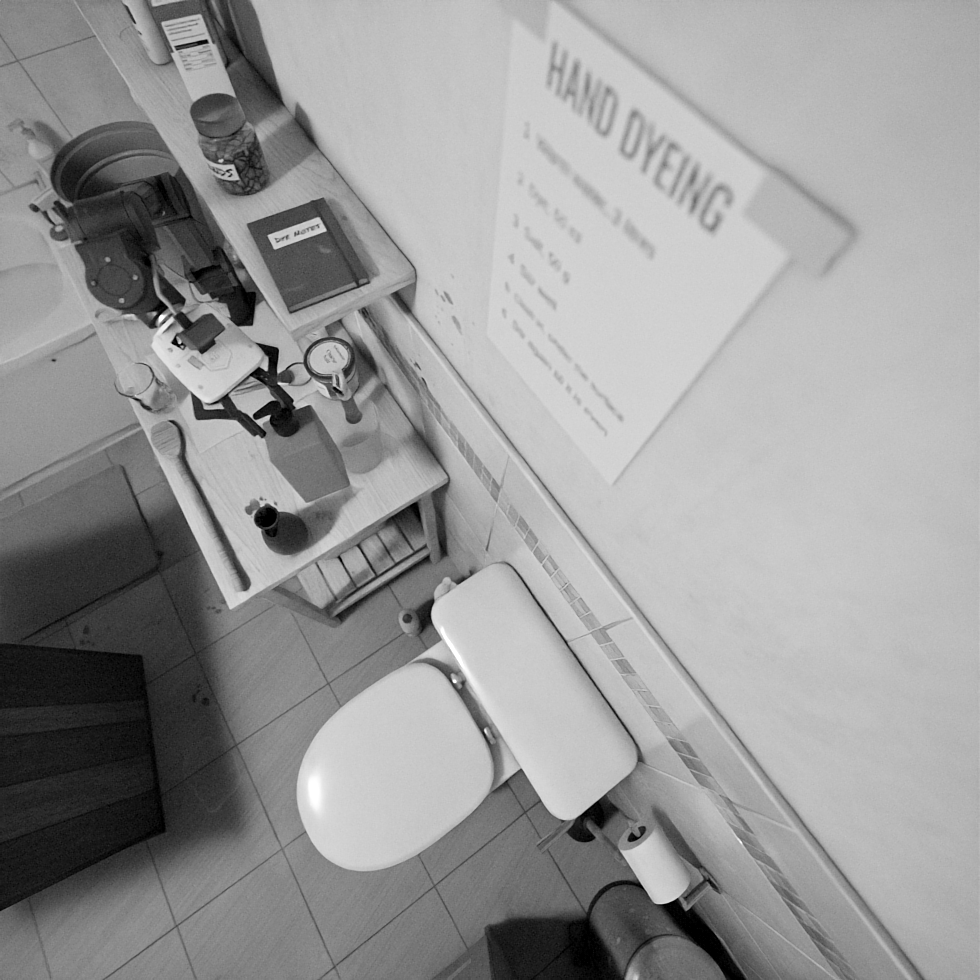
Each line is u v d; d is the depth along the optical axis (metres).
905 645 0.280
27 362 1.495
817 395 0.246
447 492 1.191
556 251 0.360
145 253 0.585
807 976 0.737
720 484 0.343
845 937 0.541
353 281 0.600
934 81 0.156
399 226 0.599
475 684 0.905
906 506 0.237
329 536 1.011
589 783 0.847
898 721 0.316
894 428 0.222
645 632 0.572
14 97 1.541
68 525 1.843
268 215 0.653
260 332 1.191
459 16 0.323
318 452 0.717
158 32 0.730
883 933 0.472
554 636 0.937
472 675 0.910
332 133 0.628
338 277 0.602
